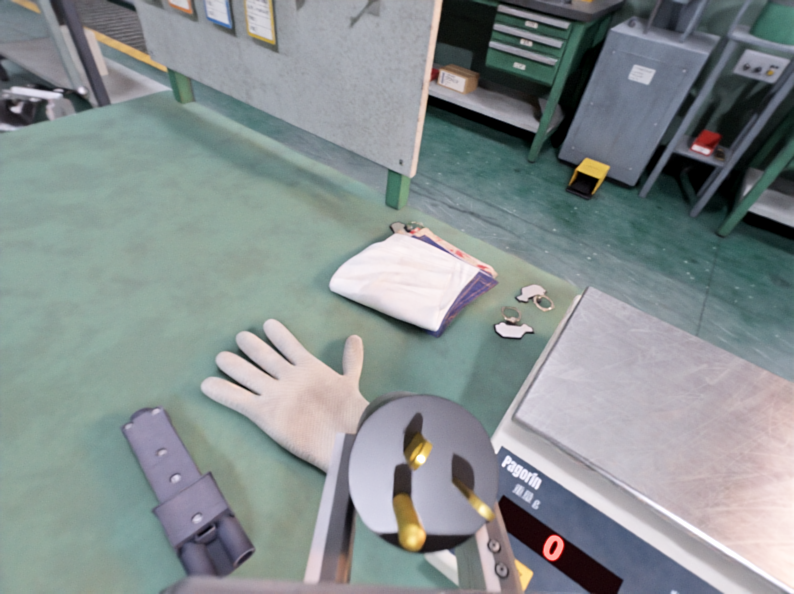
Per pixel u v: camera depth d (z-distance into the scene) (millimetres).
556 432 347
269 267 606
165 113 909
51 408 430
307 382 455
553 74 2415
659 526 325
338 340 527
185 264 594
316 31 615
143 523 367
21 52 2715
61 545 350
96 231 623
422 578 359
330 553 99
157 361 480
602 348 416
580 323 438
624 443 346
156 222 651
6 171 705
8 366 458
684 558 312
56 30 1839
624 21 2430
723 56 2046
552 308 595
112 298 538
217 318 532
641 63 2250
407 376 500
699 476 332
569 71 2609
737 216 2271
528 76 2499
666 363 411
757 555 296
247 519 377
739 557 294
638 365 406
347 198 750
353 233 681
